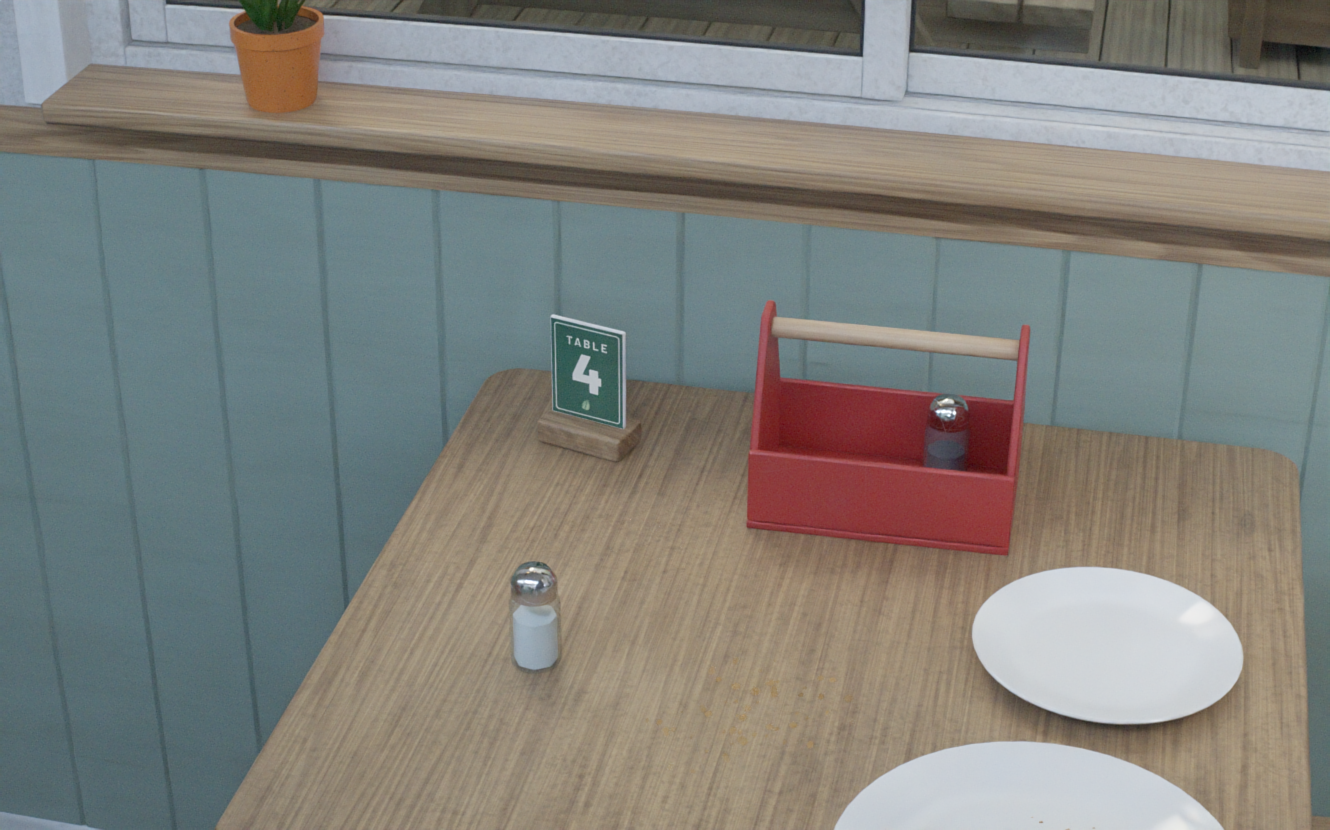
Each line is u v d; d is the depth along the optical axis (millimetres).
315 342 2162
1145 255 1944
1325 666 2096
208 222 2130
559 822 1520
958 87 2010
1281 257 1918
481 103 2041
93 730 2455
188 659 2378
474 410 2013
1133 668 1666
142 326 2196
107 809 2506
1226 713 1629
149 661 2392
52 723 2464
